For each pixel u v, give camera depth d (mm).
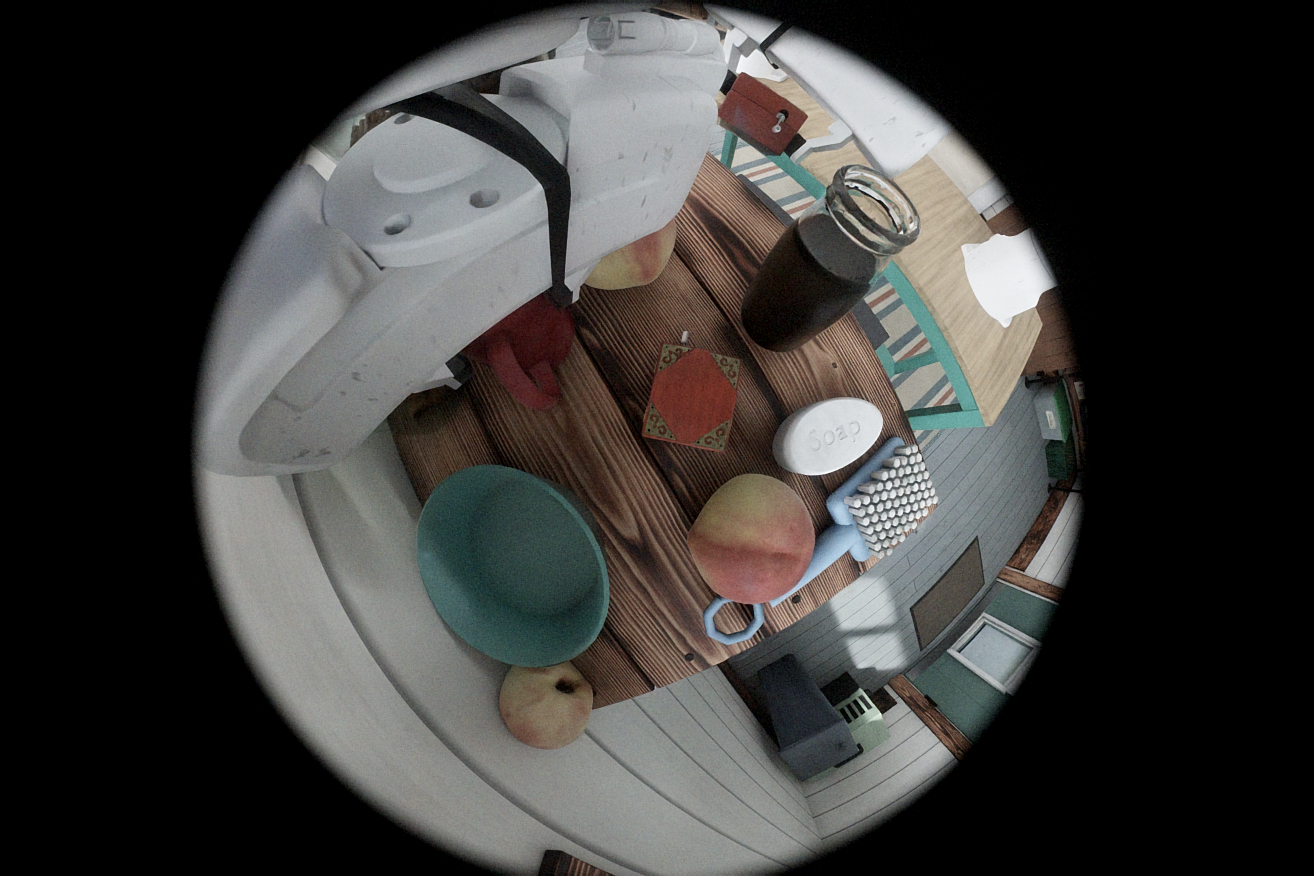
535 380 214
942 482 907
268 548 81
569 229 76
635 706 324
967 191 814
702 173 202
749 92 95
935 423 402
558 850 84
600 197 72
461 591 188
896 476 170
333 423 60
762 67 265
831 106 82
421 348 73
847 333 195
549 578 206
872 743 646
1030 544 766
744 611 206
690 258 204
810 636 963
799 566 131
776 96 92
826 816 492
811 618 964
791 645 970
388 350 61
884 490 170
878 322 694
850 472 196
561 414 213
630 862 109
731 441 203
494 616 192
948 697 611
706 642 206
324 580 108
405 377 77
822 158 290
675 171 77
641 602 210
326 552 119
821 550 178
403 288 51
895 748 594
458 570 194
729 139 656
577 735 150
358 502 162
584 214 74
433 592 167
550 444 214
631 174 70
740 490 153
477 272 65
